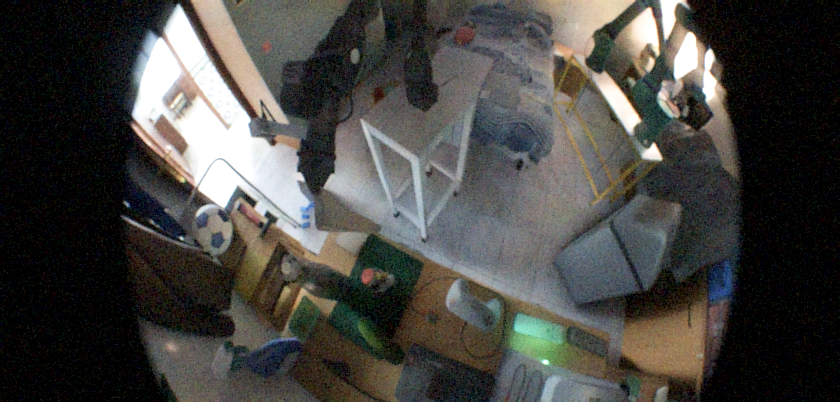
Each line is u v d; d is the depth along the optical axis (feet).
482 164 5.517
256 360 1.023
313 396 1.378
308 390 1.393
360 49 0.986
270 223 2.528
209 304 0.993
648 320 2.910
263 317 1.899
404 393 1.330
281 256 2.303
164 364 0.438
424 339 1.614
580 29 5.633
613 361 3.392
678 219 1.853
